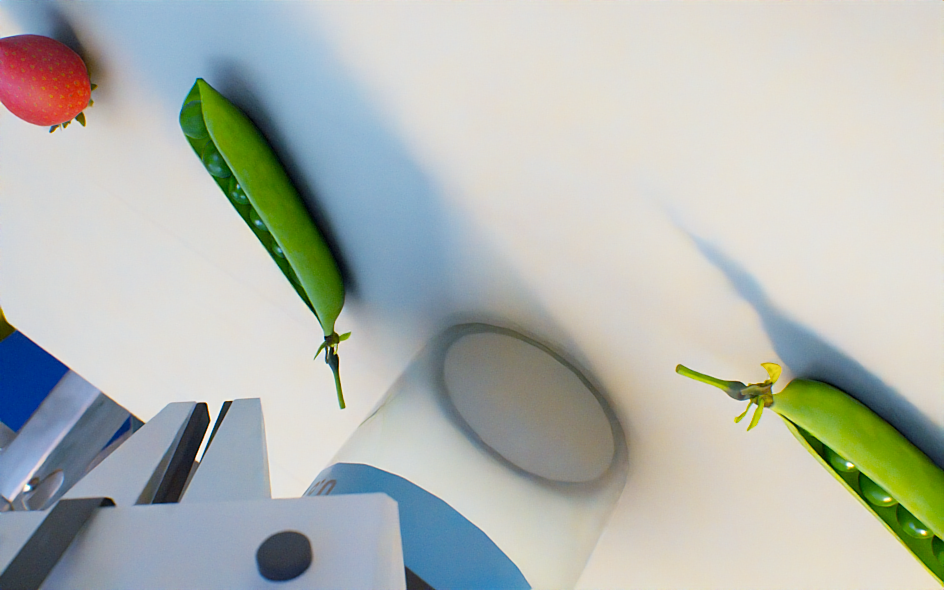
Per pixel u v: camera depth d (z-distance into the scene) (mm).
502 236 189
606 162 161
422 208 197
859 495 163
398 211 202
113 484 132
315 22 179
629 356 191
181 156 238
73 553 95
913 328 148
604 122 155
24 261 351
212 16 195
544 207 176
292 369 282
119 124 245
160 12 204
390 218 206
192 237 263
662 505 219
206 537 97
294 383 288
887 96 126
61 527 97
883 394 160
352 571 91
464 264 202
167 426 149
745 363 173
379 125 188
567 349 201
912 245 138
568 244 179
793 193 144
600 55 147
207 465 136
